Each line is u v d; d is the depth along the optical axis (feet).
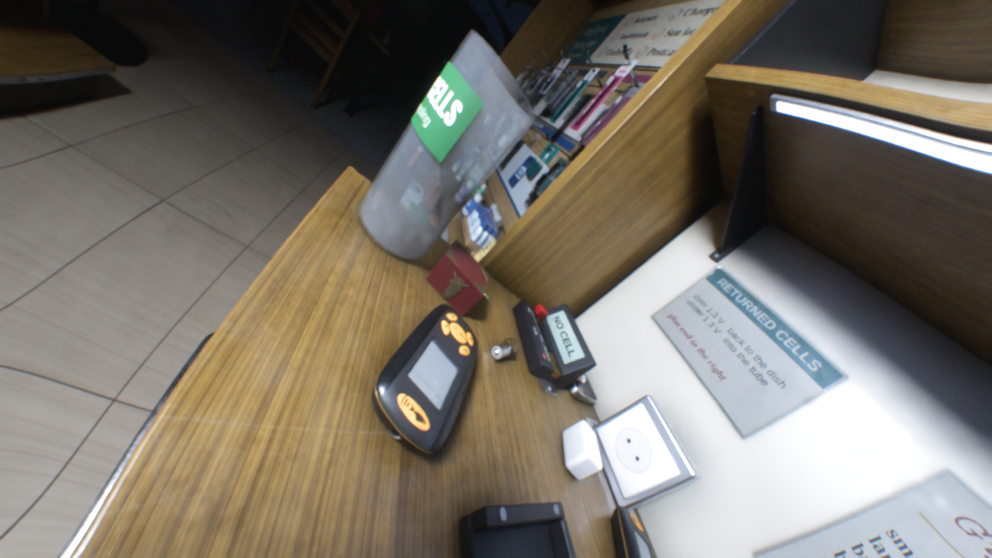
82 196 1.980
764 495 0.882
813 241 1.058
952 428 0.605
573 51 4.404
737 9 0.968
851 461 0.752
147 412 1.723
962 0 0.734
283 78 6.155
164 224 2.507
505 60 4.812
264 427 0.358
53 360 1.408
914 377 0.710
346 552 0.345
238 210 3.329
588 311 1.870
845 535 0.685
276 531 0.303
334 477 0.391
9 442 1.118
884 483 0.672
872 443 0.730
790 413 0.928
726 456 1.017
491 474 0.642
